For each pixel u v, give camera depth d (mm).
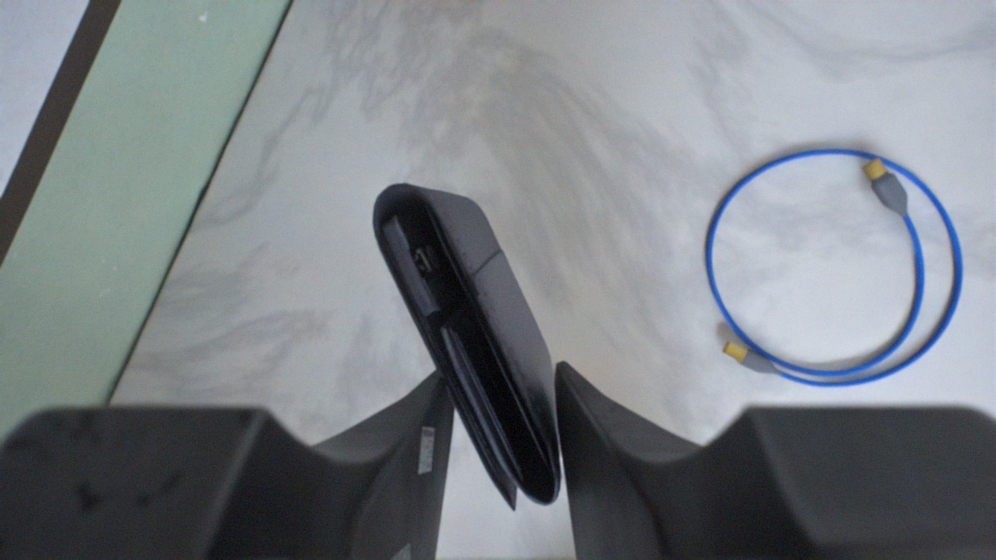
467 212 173
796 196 369
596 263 376
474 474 378
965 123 364
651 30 376
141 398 391
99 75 278
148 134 325
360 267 384
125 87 296
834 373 363
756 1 372
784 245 369
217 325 389
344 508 62
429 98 383
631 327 374
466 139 381
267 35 388
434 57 383
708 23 374
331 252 385
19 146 255
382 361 383
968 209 363
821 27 370
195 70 338
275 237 388
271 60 389
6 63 234
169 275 392
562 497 375
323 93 387
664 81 375
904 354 364
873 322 366
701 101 373
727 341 366
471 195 381
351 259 385
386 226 137
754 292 370
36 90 251
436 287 145
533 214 378
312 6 388
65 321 328
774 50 371
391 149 384
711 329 371
